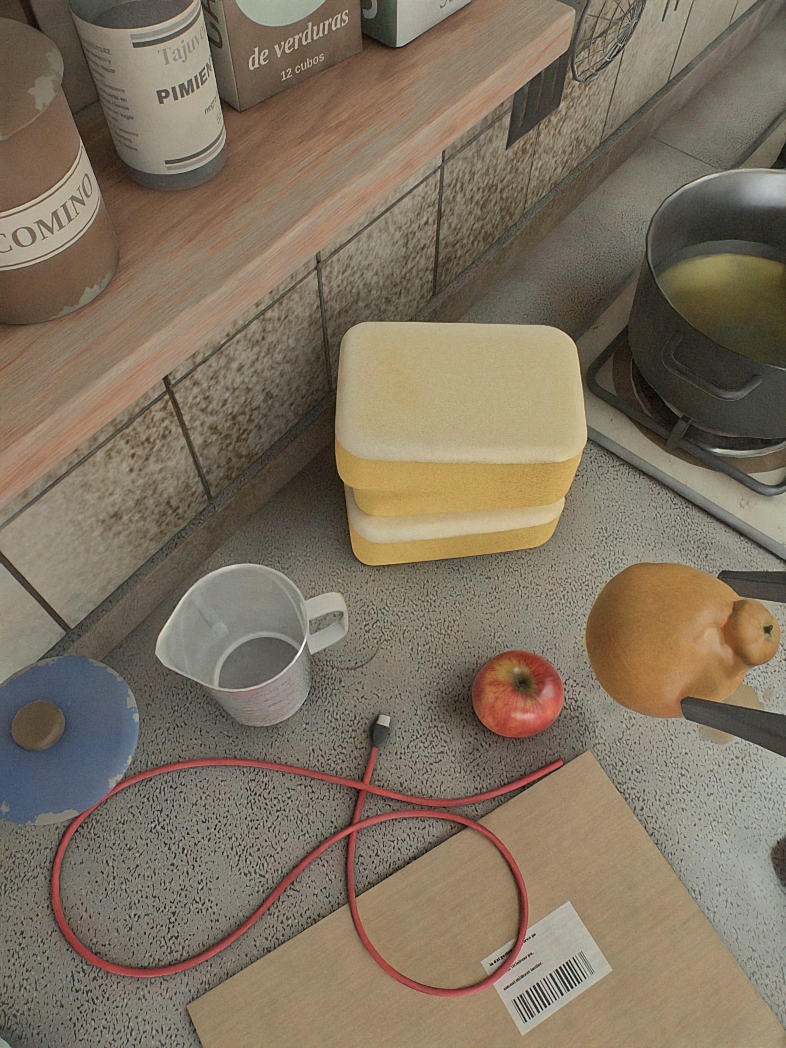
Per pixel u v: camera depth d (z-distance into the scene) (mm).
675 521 730
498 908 571
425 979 550
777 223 762
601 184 949
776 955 563
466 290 816
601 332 828
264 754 626
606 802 607
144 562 645
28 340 305
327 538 718
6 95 249
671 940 563
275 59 364
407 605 688
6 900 575
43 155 262
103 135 363
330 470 753
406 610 686
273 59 363
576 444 575
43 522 520
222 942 559
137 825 600
